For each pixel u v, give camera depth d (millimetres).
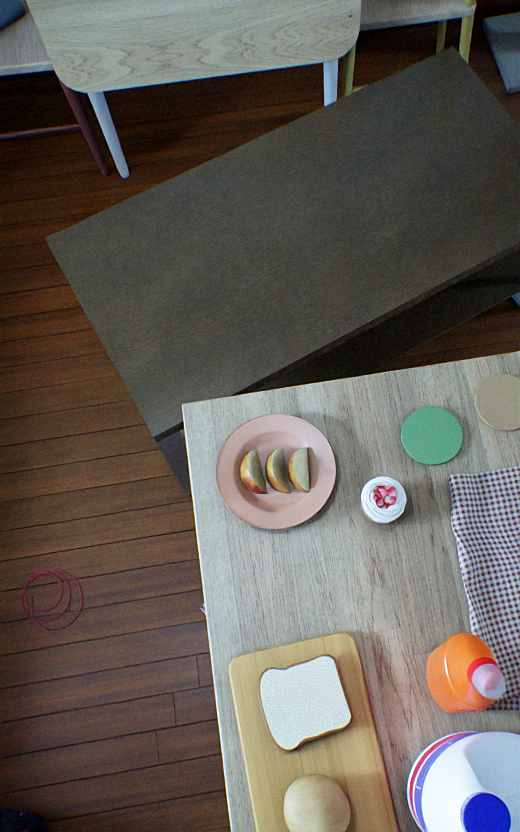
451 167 1873
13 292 2265
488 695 804
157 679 1902
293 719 979
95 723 1868
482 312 2246
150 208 1831
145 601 1966
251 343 1713
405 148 1891
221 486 1092
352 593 1060
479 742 802
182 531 2031
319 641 1024
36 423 2127
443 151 1888
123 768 1834
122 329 1723
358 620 1047
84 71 1915
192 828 1791
